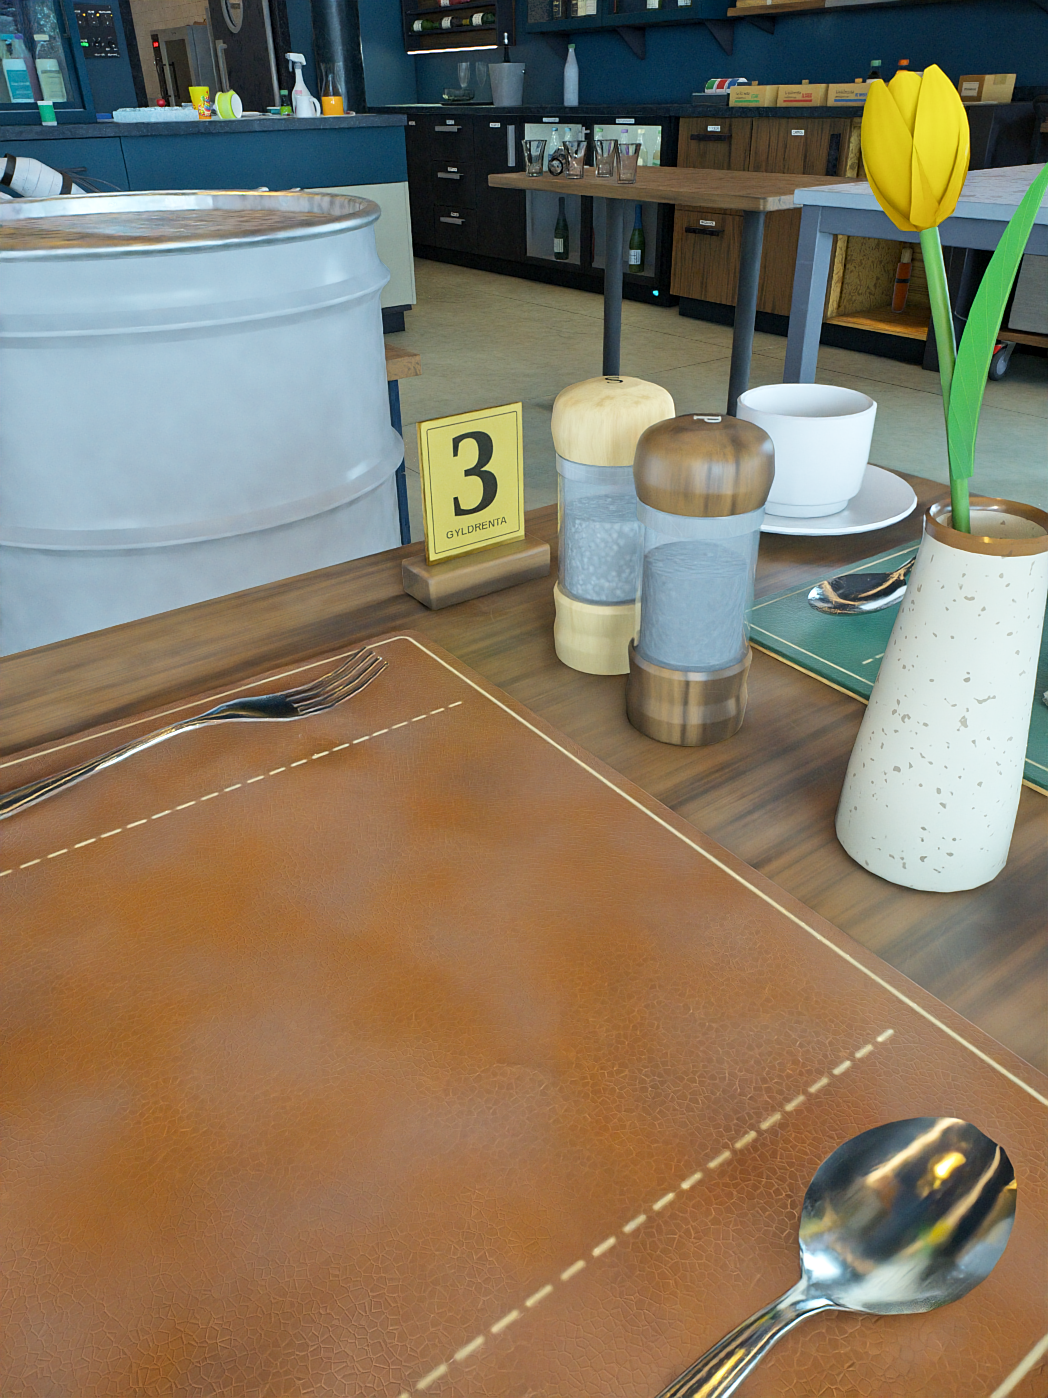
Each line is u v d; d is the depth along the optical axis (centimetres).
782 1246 24.0
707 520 37.9
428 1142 26.5
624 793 39.4
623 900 34.2
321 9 479.1
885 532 63.0
